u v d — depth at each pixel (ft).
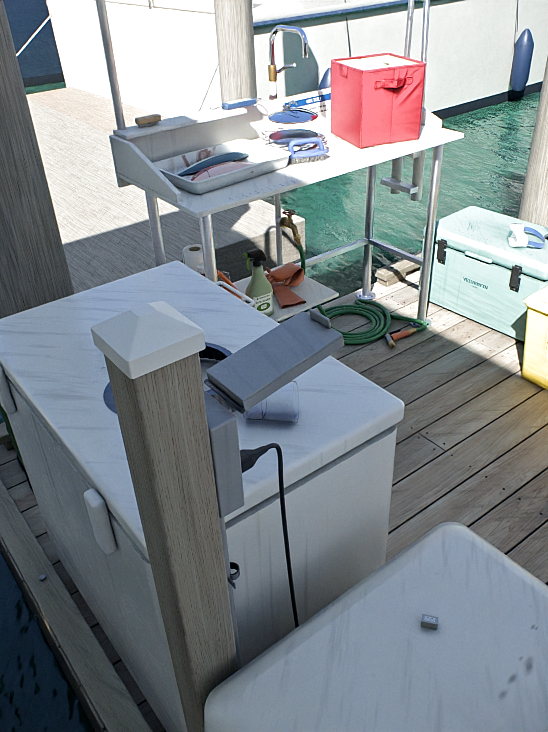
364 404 4.282
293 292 9.038
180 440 2.747
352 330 10.447
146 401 2.544
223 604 3.461
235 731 3.354
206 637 3.498
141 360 2.419
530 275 9.341
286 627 4.609
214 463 2.956
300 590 4.505
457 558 4.128
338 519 4.405
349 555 4.714
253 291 8.333
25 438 5.392
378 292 11.419
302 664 3.606
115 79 7.479
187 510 2.965
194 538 3.080
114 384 2.695
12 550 6.655
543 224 11.460
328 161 8.010
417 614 3.817
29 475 6.066
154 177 7.231
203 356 4.783
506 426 8.332
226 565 3.518
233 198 7.077
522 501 7.272
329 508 4.276
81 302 5.602
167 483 2.811
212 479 2.977
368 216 10.464
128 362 2.393
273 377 2.941
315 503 4.150
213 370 3.055
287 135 8.793
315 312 3.167
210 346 4.594
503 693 3.414
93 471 3.866
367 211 10.427
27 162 7.482
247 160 8.129
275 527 3.995
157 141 8.138
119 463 3.906
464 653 3.605
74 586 6.572
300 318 3.240
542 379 8.890
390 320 10.435
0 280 8.051
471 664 3.552
